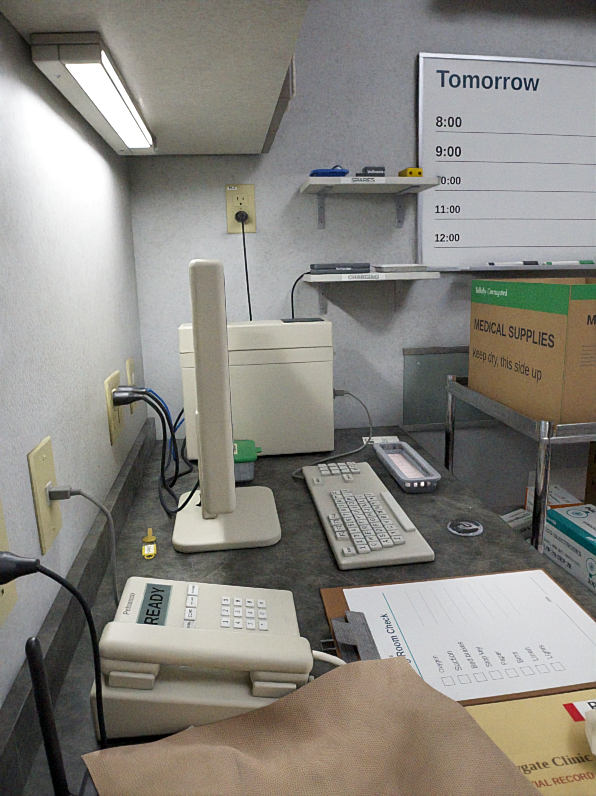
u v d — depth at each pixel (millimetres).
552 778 426
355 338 1471
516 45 1364
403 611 688
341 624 646
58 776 407
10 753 434
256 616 640
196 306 685
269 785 445
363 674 554
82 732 515
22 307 586
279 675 524
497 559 811
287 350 1231
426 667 588
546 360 1033
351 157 1372
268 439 1269
